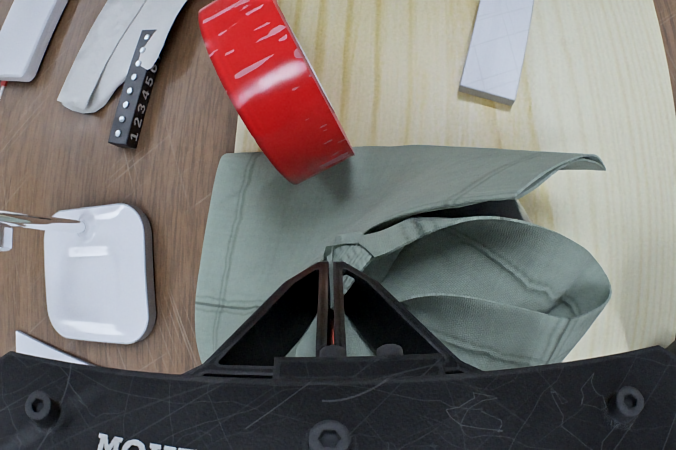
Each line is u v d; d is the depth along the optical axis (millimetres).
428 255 127
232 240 234
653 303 199
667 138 204
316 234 222
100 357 247
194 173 245
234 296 229
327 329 88
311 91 150
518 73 210
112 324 233
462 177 137
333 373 56
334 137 166
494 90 212
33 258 262
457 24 227
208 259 238
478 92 216
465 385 51
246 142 239
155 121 253
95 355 248
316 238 220
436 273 126
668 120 204
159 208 247
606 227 207
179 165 247
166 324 241
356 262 118
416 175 186
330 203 226
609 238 206
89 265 240
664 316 197
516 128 218
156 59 241
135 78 243
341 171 227
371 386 51
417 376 52
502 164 140
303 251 221
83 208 245
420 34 230
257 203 233
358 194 218
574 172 212
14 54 263
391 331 106
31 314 260
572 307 142
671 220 200
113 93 260
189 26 255
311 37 239
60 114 267
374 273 129
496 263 120
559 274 119
